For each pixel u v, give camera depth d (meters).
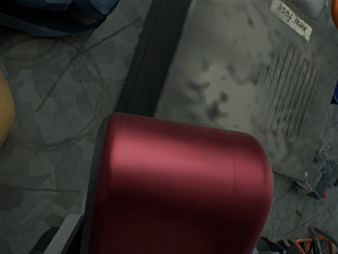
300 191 0.428
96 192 0.077
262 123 0.272
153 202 0.079
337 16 0.407
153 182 0.079
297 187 0.431
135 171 0.078
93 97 0.250
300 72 0.290
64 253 0.095
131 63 0.258
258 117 0.264
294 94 0.290
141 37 0.256
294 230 0.452
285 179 0.420
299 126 0.305
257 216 0.084
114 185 0.077
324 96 0.322
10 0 0.205
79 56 0.238
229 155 0.086
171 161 0.081
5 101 0.174
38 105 0.227
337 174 0.440
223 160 0.084
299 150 0.311
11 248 0.231
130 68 0.256
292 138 0.299
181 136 0.087
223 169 0.083
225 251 0.088
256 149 0.090
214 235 0.085
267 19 0.253
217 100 0.234
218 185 0.082
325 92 0.322
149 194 0.078
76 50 0.237
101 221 0.080
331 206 0.505
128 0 0.254
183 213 0.081
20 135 0.223
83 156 0.252
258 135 0.269
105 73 0.252
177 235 0.084
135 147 0.081
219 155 0.085
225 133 0.094
